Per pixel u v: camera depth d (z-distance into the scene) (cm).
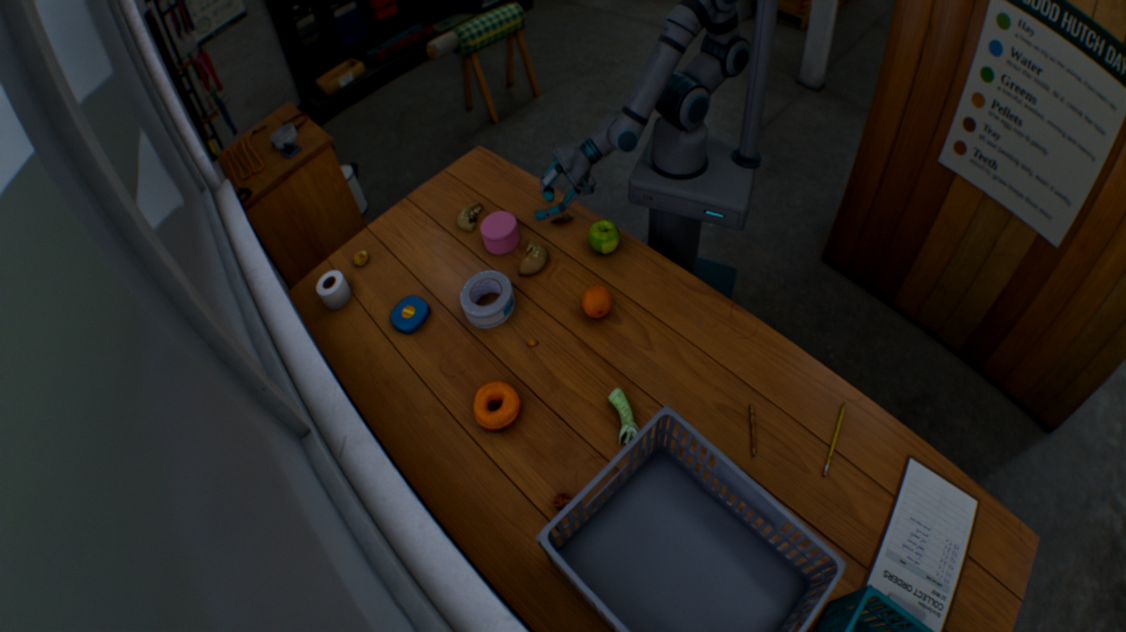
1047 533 123.4
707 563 78.3
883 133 157.6
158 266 41.3
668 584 77.0
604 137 114.3
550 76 352.2
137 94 91.9
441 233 134.8
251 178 172.2
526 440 96.4
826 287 211.7
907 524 75.6
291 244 189.2
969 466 150.8
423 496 90.7
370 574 58.7
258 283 102.4
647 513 85.1
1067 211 104.8
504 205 139.1
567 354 107.5
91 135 29.8
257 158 180.6
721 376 100.6
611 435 95.4
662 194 122.7
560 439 95.9
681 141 116.1
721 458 73.0
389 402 104.0
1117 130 72.8
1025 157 111.5
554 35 403.9
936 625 62.6
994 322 155.3
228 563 154.8
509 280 121.7
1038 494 134.5
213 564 154.0
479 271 124.6
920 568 70.0
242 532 163.4
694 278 116.9
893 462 83.9
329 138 179.4
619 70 349.4
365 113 355.6
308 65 356.0
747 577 75.8
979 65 109.3
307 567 155.6
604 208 254.7
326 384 83.7
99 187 31.4
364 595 61.3
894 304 198.3
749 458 89.4
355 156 316.5
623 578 78.5
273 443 77.1
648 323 110.4
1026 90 98.7
